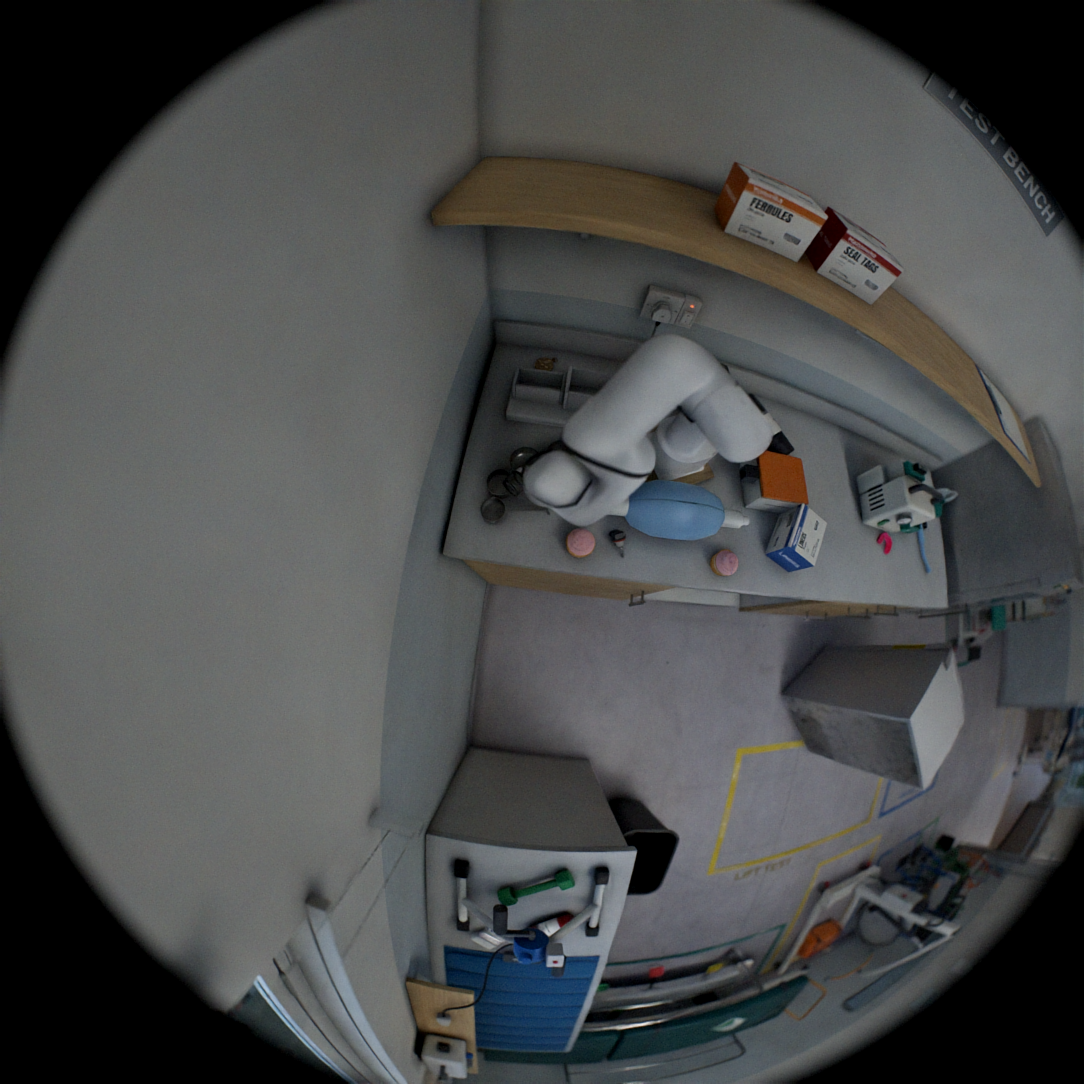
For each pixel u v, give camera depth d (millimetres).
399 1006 220
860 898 1193
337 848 277
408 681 597
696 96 217
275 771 205
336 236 190
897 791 1475
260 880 128
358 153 148
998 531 667
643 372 345
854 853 1337
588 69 196
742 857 1343
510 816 863
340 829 297
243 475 182
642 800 1415
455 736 1087
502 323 799
